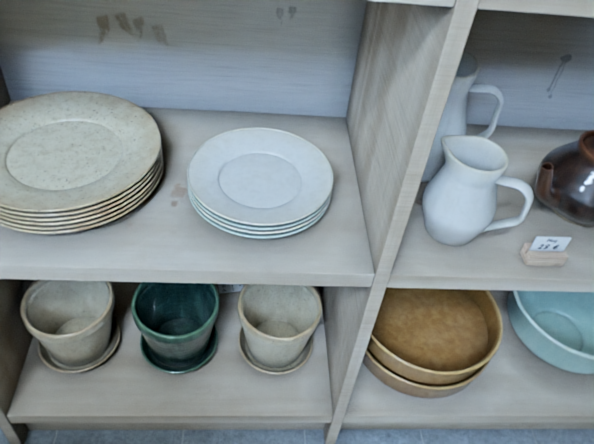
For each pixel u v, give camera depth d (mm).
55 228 636
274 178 732
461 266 690
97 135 741
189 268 648
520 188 636
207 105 870
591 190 705
